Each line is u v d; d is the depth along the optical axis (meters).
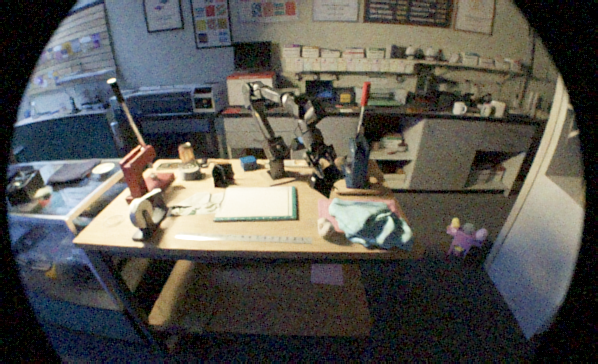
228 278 1.393
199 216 0.927
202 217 0.921
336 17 2.321
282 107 2.366
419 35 2.368
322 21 2.341
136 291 1.207
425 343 1.344
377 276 1.778
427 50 2.341
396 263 0.824
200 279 1.386
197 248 0.784
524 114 2.172
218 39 2.455
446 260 1.880
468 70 2.509
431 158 2.414
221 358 1.304
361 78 2.626
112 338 1.268
